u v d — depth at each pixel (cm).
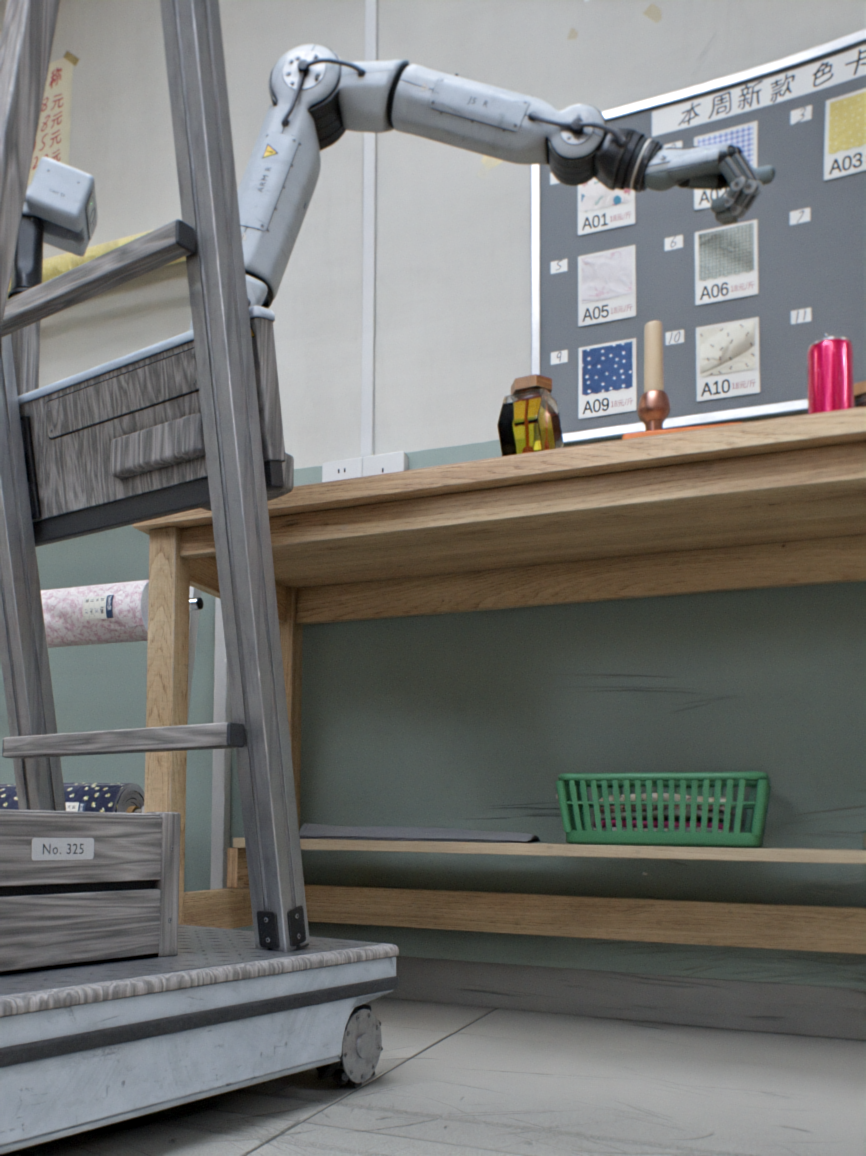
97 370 141.0
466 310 207.7
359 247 218.3
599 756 192.2
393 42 217.5
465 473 149.0
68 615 210.8
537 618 198.3
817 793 176.9
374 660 211.8
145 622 205.3
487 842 172.3
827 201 180.0
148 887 119.3
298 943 127.7
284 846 126.4
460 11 211.6
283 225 144.9
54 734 142.4
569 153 138.0
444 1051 157.3
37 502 151.3
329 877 213.4
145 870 117.7
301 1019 121.3
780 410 180.9
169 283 237.9
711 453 136.1
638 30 196.4
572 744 194.3
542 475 145.3
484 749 201.2
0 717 251.8
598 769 192.1
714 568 180.2
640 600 190.6
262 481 124.8
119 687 237.8
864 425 128.0
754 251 184.3
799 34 184.8
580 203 197.8
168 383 133.7
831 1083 141.1
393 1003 200.4
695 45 192.0
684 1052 160.5
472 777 201.9
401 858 207.1
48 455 149.4
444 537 176.0
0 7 263.9
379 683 211.1
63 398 145.7
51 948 107.4
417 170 213.7
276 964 117.7
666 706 187.8
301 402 222.0
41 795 151.4
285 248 146.2
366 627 212.9
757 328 183.4
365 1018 134.2
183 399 132.9
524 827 197.2
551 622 197.2
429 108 143.5
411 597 203.1
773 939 173.3
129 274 125.2
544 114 138.8
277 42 229.3
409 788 207.2
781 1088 137.9
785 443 132.2
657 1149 110.2
